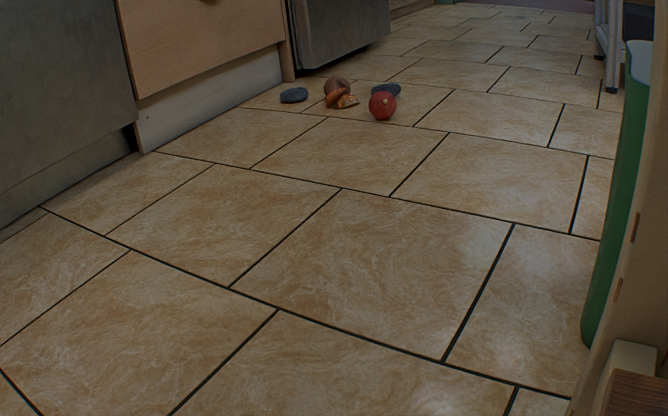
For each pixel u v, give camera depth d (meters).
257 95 1.550
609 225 0.446
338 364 0.569
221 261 0.781
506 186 0.884
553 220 0.768
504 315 0.600
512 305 0.614
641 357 0.292
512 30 2.146
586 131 1.065
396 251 0.753
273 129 1.264
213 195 0.983
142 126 1.199
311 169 1.035
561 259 0.678
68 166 1.090
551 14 2.558
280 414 0.511
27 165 0.915
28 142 0.907
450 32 2.155
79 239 0.889
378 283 0.692
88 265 0.807
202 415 0.516
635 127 0.382
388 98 1.189
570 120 1.131
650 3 1.799
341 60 1.834
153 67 1.141
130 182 1.089
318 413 0.507
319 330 0.623
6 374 0.579
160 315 0.677
